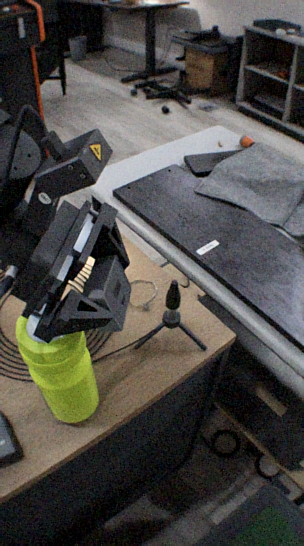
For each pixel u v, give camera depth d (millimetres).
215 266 702
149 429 645
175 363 571
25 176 266
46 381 410
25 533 608
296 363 583
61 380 406
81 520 794
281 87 2904
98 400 505
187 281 1287
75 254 325
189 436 896
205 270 714
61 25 2566
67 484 566
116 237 380
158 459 847
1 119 268
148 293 666
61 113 2931
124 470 721
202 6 3092
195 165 942
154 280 686
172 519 1018
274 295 653
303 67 2381
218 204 831
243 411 943
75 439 487
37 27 1507
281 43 2675
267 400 986
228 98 3160
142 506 1048
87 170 244
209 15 3093
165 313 579
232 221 791
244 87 2826
